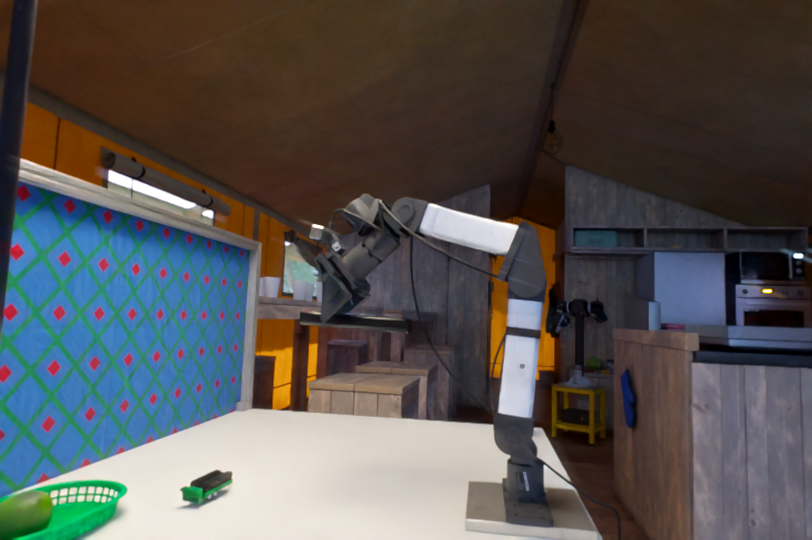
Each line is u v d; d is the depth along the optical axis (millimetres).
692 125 3837
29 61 480
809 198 4285
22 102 473
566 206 5455
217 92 2772
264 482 985
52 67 2264
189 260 1394
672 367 2206
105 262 1085
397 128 3934
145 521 785
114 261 1111
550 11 2986
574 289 5362
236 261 1659
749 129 3586
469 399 6023
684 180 4794
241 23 2342
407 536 766
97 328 1067
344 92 3116
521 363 877
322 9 2401
